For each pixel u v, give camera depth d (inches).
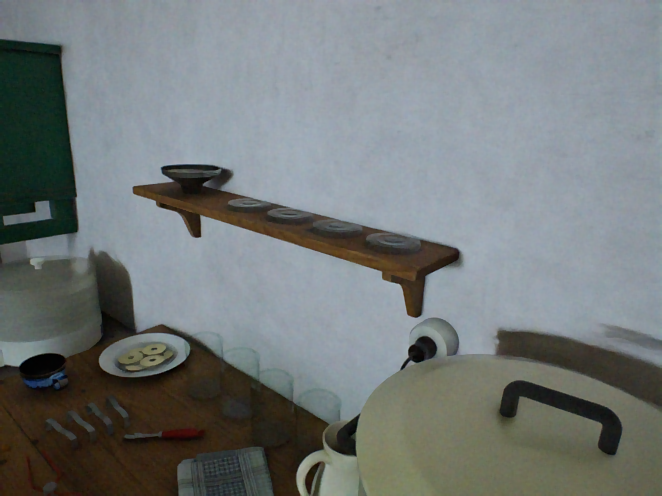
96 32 57.69
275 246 44.40
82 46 60.69
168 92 50.49
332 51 35.66
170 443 40.81
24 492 35.21
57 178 68.48
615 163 25.27
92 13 57.38
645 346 26.12
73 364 51.73
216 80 45.01
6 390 46.80
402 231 34.90
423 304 35.01
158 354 53.31
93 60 59.58
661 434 18.72
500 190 29.57
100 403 45.55
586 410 17.17
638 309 25.98
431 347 32.61
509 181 29.09
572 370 23.91
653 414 20.09
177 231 55.01
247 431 42.71
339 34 34.94
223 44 43.34
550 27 25.94
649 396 26.50
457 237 32.12
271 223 36.19
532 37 26.62
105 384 48.50
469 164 30.52
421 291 34.31
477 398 20.23
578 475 16.11
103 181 64.64
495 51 28.06
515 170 28.72
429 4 30.07
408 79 32.08
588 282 27.35
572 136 26.34
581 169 26.38
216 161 47.56
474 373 22.39
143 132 55.39
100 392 47.19
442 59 30.26
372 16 32.87
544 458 16.77
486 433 18.03
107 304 72.22
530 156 28.00
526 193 28.58
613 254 26.22
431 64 30.80
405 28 31.47
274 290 45.81
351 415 42.42
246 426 43.35
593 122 25.54
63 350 58.42
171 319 60.22
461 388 21.05
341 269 39.59
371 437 18.67
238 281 49.30
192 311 56.49
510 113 28.23
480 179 30.25
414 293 33.52
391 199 34.95
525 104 27.59
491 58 28.29
